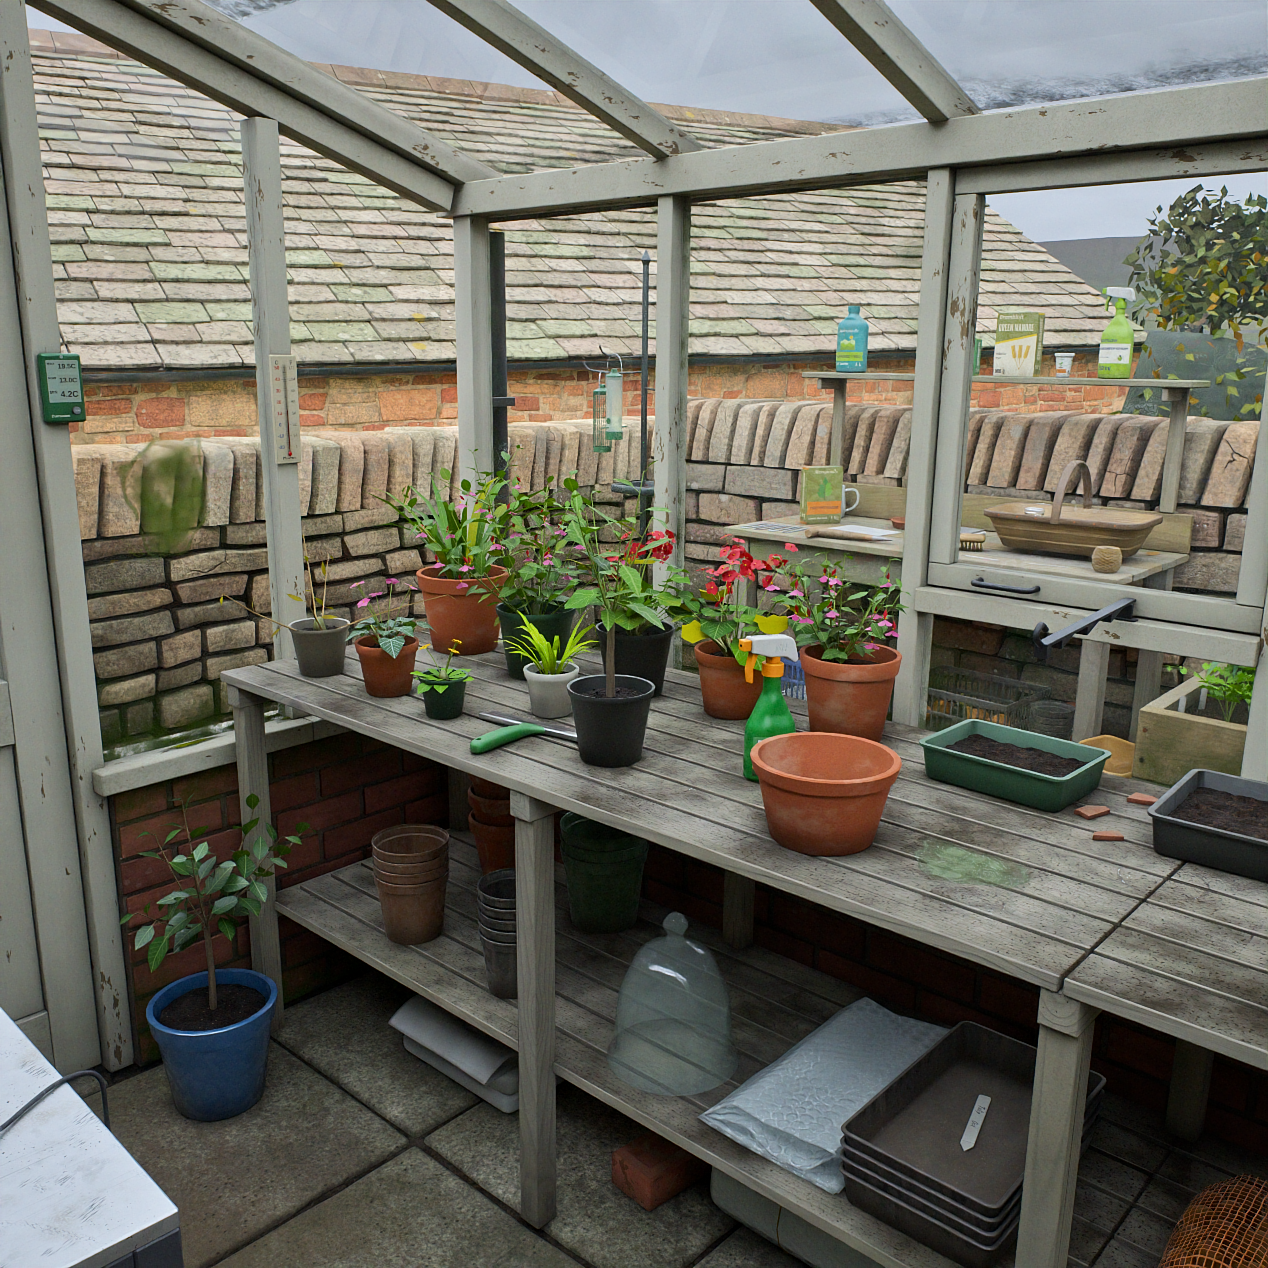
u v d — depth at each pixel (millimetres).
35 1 1962
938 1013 2134
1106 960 1263
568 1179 2083
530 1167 1943
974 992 2081
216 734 2445
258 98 2254
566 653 2100
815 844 1508
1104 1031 1929
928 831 1599
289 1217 1999
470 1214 1995
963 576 1999
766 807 1552
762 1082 1868
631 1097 1827
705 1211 2009
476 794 2518
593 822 2434
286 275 2360
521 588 2284
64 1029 2308
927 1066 1751
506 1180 2079
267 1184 2060
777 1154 1701
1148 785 1781
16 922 2214
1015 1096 1736
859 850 1525
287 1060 2422
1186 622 1767
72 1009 2313
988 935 1314
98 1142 922
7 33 1918
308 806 2586
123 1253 827
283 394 2389
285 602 2485
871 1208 1574
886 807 1682
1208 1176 1666
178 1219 854
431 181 2580
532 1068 1893
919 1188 1509
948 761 1761
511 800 1797
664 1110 1797
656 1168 2015
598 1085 1855
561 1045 1961
